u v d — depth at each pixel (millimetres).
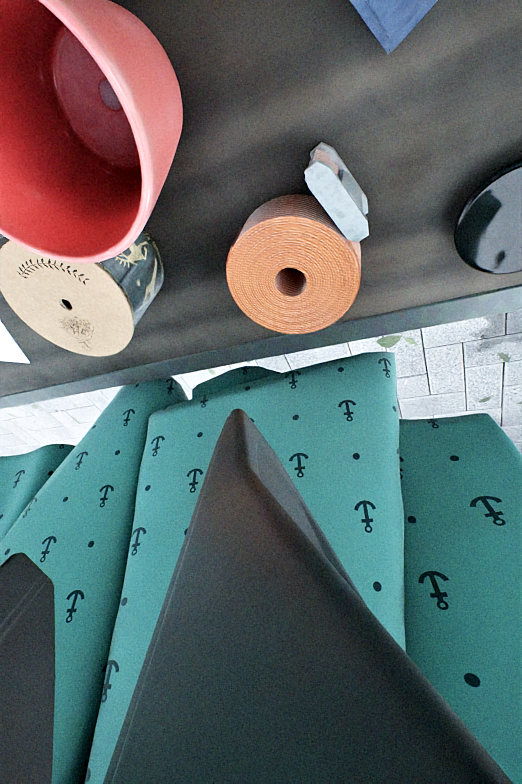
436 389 1268
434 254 251
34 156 207
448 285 265
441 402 1308
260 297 263
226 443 54
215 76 202
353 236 218
